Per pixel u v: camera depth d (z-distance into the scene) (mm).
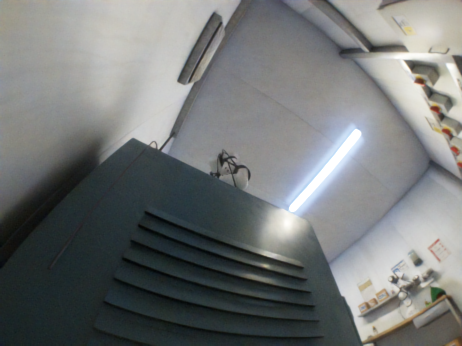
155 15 341
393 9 646
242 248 392
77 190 279
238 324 254
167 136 1662
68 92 230
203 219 410
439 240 2123
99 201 266
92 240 236
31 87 154
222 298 282
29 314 119
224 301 277
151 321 200
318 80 2028
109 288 201
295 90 2094
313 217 3169
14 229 201
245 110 2212
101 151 466
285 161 2586
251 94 2115
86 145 369
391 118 2257
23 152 184
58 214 227
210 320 239
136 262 247
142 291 225
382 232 3171
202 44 823
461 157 1456
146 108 684
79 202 266
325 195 2926
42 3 105
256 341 244
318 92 2104
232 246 387
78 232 230
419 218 2593
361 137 2414
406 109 1920
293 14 1643
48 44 145
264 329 264
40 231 192
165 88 791
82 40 197
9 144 154
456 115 1108
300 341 274
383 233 3142
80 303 166
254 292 318
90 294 181
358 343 317
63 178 321
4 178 160
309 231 629
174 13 418
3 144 144
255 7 1609
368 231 3473
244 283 329
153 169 446
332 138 2420
